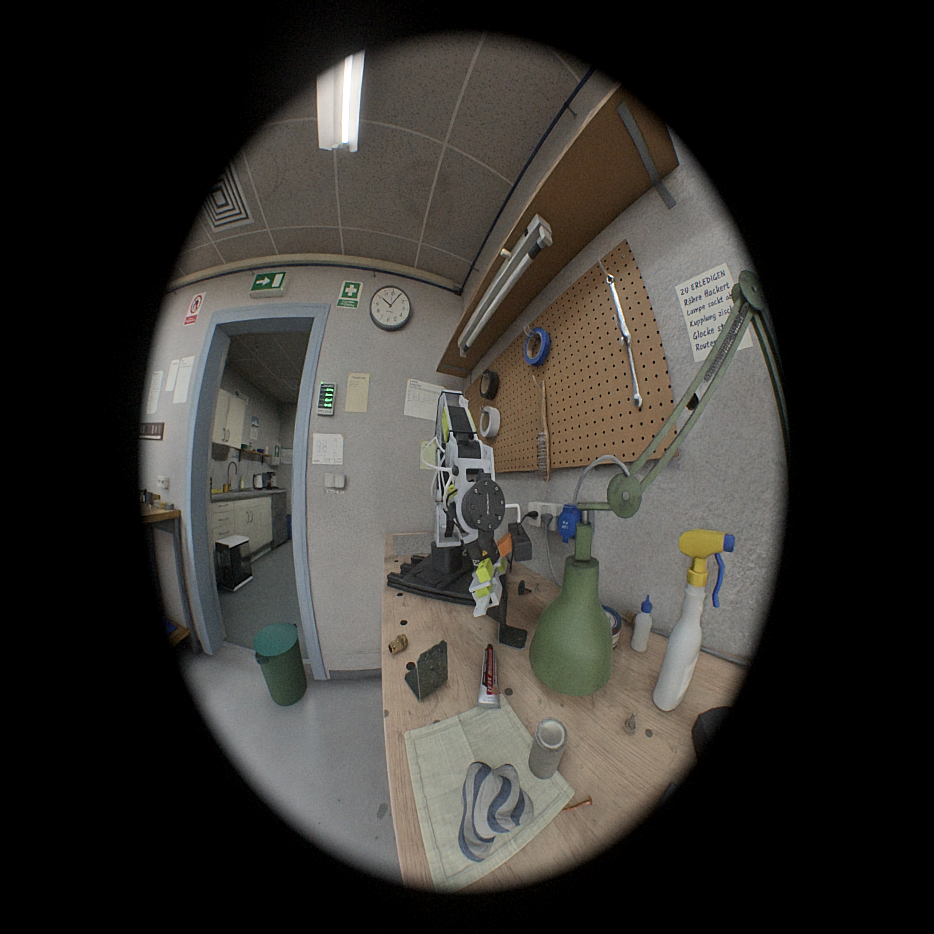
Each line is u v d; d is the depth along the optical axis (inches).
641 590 10.80
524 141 17.03
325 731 18.97
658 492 10.48
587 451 17.02
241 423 64.25
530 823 2.06
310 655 29.89
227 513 47.32
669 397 9.04
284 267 30.32
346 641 35.23
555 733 4.55
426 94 10.09
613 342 13.54
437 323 51.30
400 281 46.72
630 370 12.20
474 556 12.50
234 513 52.66
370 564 40.19
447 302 53.16
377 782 14.18
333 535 36.87
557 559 20.84
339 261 37.23
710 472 6.35
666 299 8.34
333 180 19.44
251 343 52.63
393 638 12.28
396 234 36.55
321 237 30.38
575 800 2.30
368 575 39.72
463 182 26.15
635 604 11.05
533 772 3.81
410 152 19.34
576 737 4.75
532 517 23.74
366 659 36.79
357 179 21.40
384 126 13.67
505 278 20.86
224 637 20.28
